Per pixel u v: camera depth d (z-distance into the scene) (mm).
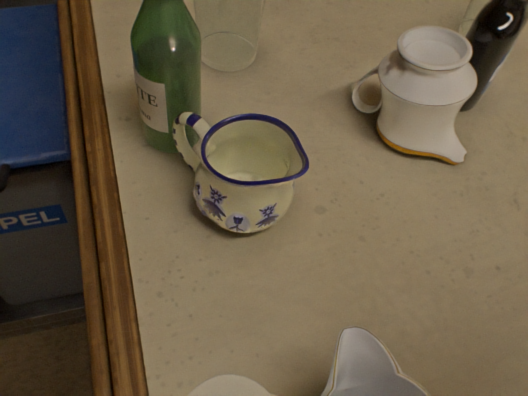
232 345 366
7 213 811
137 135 466
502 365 377
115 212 418
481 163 488
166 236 410
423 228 439
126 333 364
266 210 381
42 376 1052
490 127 516
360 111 511
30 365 1062
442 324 391
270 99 508
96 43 534
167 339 364
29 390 1035
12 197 782
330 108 509
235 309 381
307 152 474
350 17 596
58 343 1093
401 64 427
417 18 607
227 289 390
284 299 390
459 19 615
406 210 448
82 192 433
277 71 532
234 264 402
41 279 1021
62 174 776
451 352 379
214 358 360
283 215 404
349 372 303
